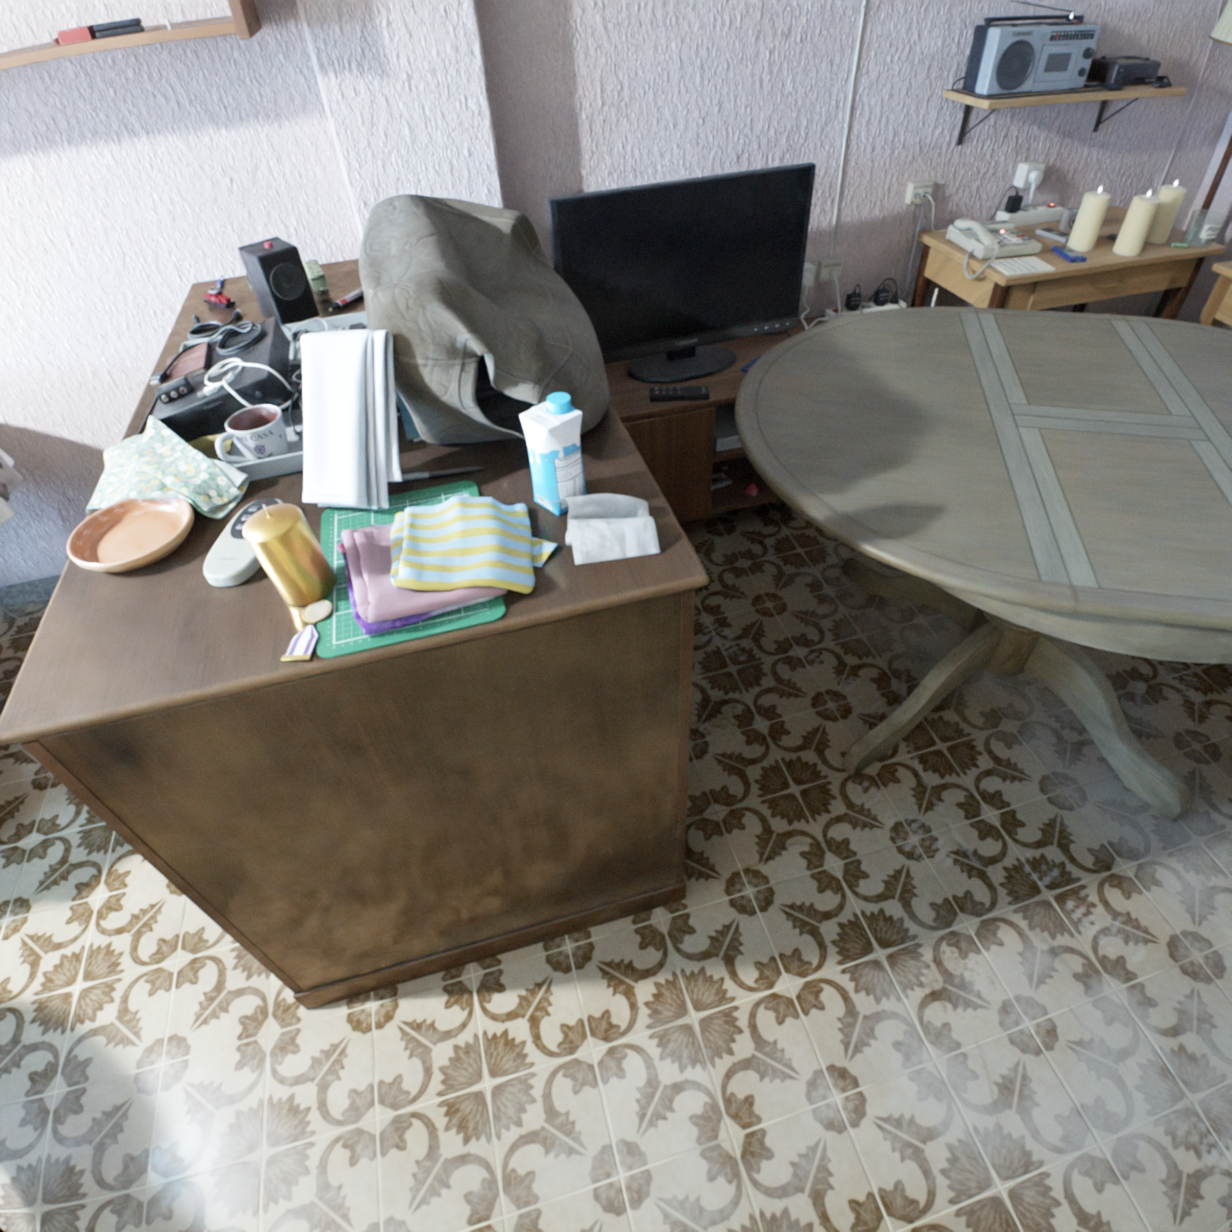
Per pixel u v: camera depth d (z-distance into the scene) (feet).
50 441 6.555
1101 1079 4.066
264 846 3.303
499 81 5.684
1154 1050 4.152
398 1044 4.390
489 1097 4.166
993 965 4.557
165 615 2.855
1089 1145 3.841
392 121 5.352
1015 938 4.670
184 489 3.292
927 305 8.175
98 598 2.948
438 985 4.634
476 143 5.598
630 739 3.525
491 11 5.372
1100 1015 4.309
